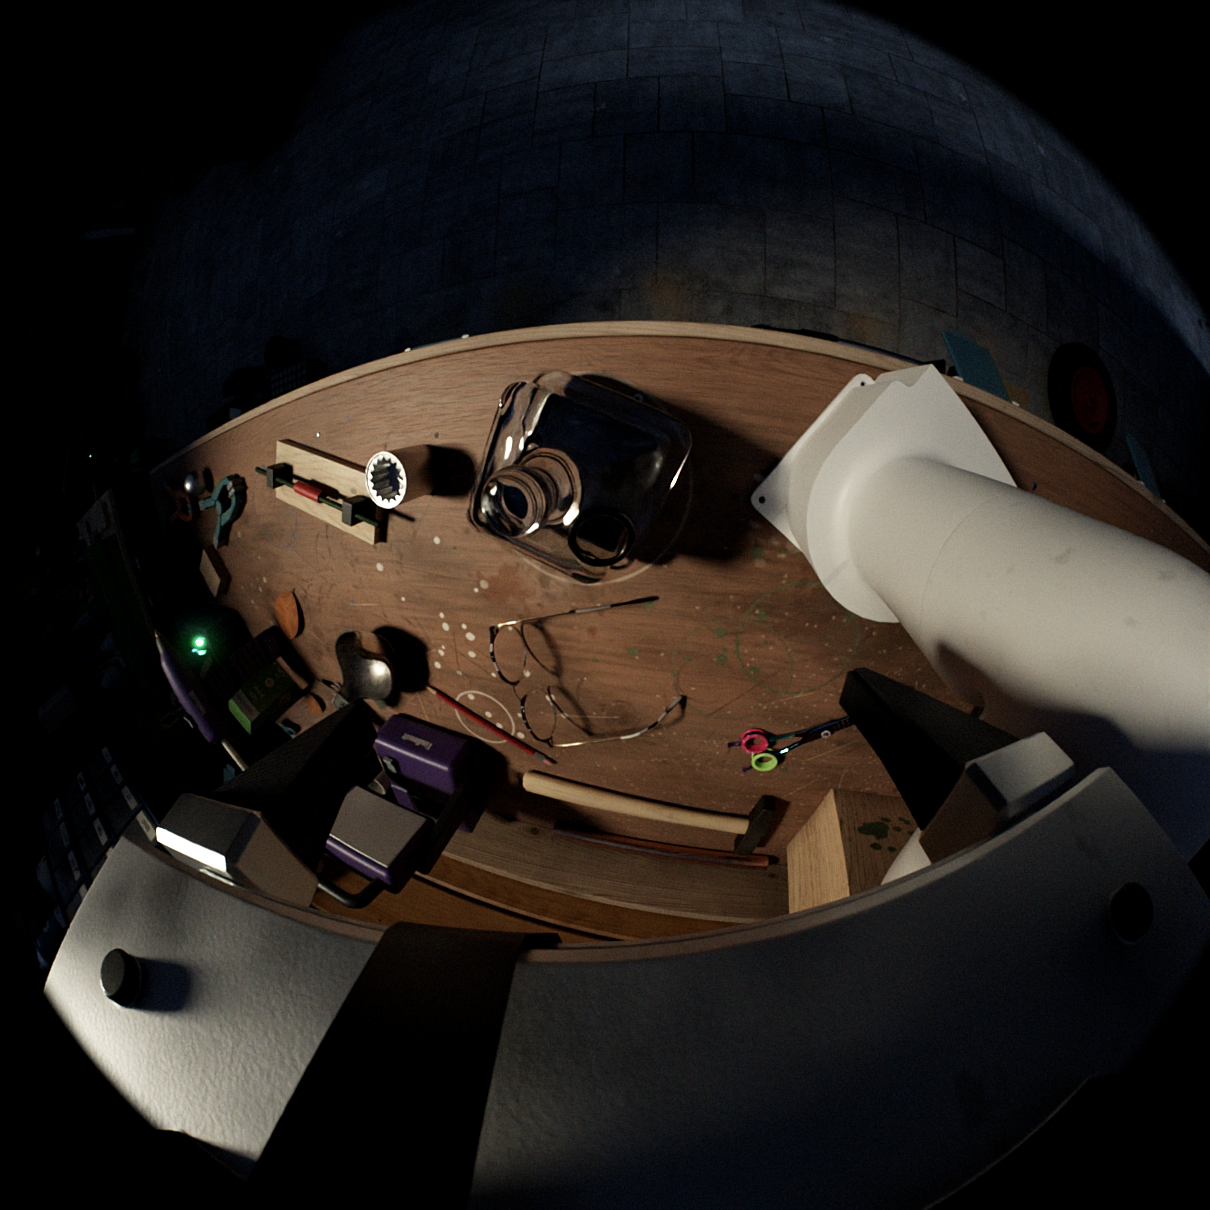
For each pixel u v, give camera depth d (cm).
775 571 29.1
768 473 25.6
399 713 48.3
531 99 46.0
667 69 34.4
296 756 5.6
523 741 45.1
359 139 49.7
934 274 57.8
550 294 88.5
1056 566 5.3
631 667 36.4
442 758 42.7
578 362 24.3
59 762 32.3
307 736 6.2
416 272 87.2
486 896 45.6
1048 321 47.4
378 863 31.3
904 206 48.2
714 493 27.3
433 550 34.8
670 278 80.8
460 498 31.6
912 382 14.7
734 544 28.8
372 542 34.4
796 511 22.2
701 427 25.1
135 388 118.8
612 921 43.8
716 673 34.8
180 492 37.6
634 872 48.4
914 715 5.8
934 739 5.1
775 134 45.6
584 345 23.6
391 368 26.5
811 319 78.1
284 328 100.1
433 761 42.3
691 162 57.9
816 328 79.1
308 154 48.7
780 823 43.5
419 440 29.5
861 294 69.7
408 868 33.6
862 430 16.5
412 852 34.5
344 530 34.5
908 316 68.4
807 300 75.4
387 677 43.5
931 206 44.2
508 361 25.0
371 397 28.0
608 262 80.9
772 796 41.0
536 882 46.6
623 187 66.2
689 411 24.7
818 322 78.0
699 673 35.2
